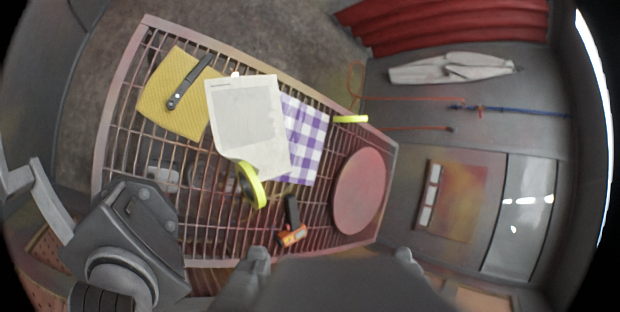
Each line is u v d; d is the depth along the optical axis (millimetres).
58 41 249
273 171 551
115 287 100
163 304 188
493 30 873
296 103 578
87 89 621
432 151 1429
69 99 530
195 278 593
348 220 752
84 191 648
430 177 1354
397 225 1515
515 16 553
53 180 446
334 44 1841
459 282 792
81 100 601
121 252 150
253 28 1290
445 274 935
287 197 568
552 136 527
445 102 1395
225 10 1126
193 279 590
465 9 849
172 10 888
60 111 470
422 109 1573
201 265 431
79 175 625
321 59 1748
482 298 545
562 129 429
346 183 712
